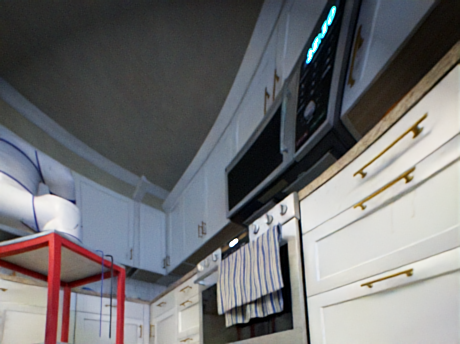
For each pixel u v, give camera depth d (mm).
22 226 1249
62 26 2310
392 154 842
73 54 2383
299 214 1075
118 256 2612
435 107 804
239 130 1977
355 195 901
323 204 993
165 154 2889
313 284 1000
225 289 1290
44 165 1627
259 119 1808
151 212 2911
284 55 1687
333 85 1301
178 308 1929
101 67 2392
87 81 2468
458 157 745
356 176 908
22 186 1304
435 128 790
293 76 1490
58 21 2301
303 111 1403
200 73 2350
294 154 1413
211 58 2297
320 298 972
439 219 742
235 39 2247
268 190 1614
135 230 2756
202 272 1602
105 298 2173
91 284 2715
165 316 2113
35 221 1238
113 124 2667
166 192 3387
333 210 958
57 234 1055
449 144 763
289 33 1685
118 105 2544
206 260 1547
